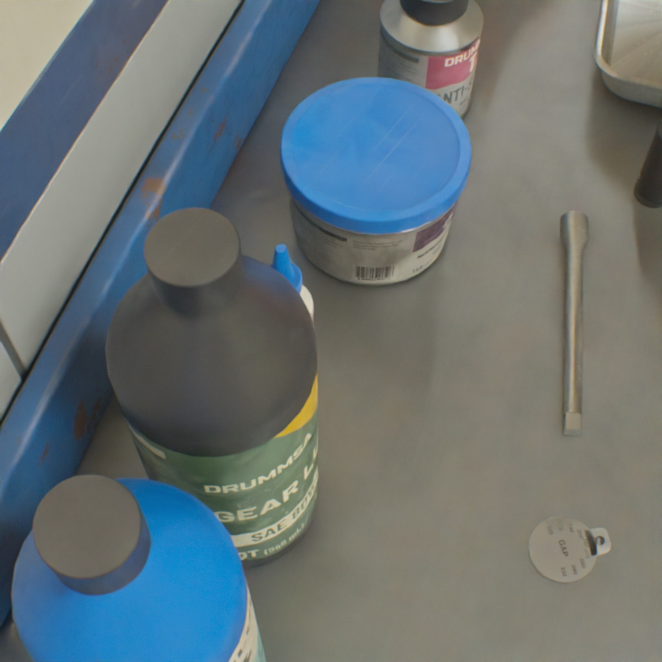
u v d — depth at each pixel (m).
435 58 0.630
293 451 0.434
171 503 0.354
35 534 0.296
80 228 0.539
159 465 0.426
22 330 0.507
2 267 0.467
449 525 0.548
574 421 0.568
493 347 0.605
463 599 0.526
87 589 0.300
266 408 0.387
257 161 0.677
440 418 0.581
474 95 0.709
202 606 0.336
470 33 0.630
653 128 0.696
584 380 0.593
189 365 0.373
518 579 0.532
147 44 0.548
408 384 0.592
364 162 0.577
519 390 0.590
